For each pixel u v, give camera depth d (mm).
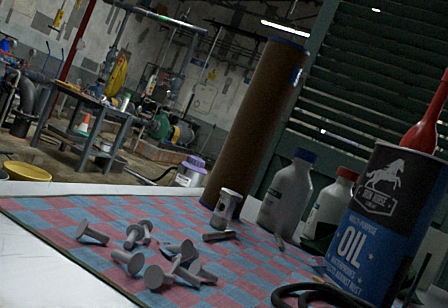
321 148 1813
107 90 9103
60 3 7285
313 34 1863
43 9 7036
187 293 272
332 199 668
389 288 410
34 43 7150
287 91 555
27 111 4349
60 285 219
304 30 7810
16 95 7029
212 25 9883
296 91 1867
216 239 426
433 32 1712
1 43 5737
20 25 6782
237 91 9546
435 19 1712
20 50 6967
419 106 1704
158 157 7084
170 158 7481
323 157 1807
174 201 525
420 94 1709
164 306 242
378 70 1779
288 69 547
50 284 216
